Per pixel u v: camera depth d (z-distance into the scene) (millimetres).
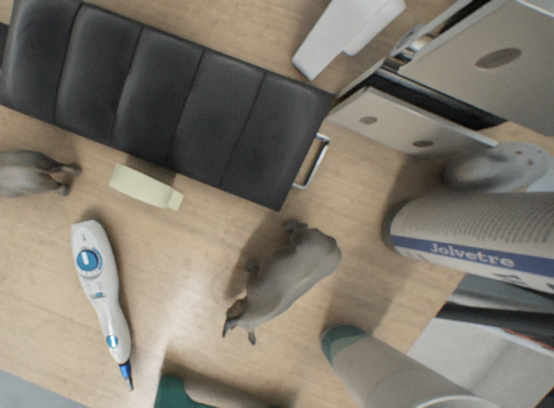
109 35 146
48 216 200
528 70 85
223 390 217
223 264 193
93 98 153
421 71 102
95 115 158
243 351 207
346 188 173
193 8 160
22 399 1191
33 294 216
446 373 670
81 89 150
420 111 125
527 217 99
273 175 155
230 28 160
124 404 231
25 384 1170
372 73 130
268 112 146
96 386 230
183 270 198
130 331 214
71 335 221
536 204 100
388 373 132
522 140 157
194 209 187
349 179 172
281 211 181
